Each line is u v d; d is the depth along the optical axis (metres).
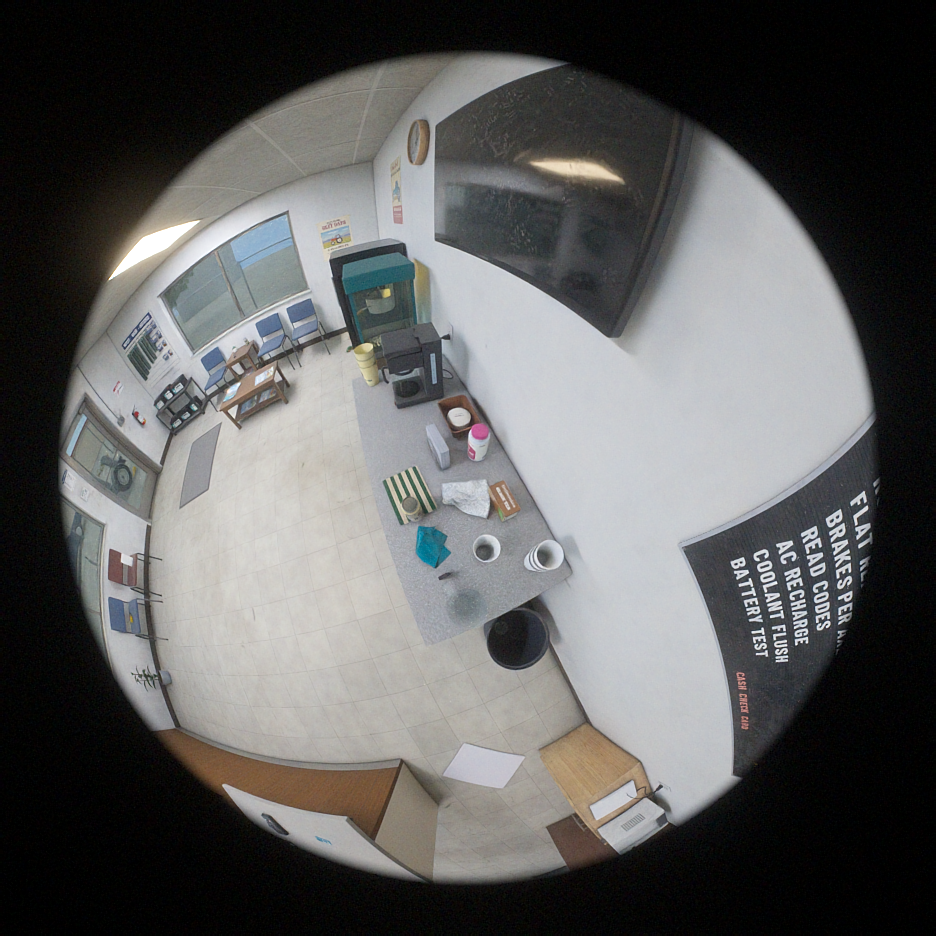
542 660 1.285
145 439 1.319
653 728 0.358
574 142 0.099
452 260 0.785
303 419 2.224
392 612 1.422
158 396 1.470
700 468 0.271
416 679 1.190
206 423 2.180
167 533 1.301
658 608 0.406
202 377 2.089
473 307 0.809
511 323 0.639
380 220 1.752
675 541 0.347
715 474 0.244
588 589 0.713
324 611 1.358
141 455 1.220
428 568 0.777
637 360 0.327
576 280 0.287
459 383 1.239
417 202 0.787
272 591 1.354
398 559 0.785
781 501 0.125
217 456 1.920
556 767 0.632
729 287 0.118
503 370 0.800
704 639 0.259
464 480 0.954
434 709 1.078
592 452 0.532
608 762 0.484
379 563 1.589
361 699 1.054
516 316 0.601
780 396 0.108
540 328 0.534
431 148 0.404
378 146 0.722
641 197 0.109
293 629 1.239
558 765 0.644
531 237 0.311
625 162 0.081
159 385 1.466
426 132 0.320
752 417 0.161
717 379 0.200
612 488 0.500
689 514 0.308
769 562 0.140
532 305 0.519
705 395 0.229
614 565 0.555
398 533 0.832
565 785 0.443
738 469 0.201
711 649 0.233
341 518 1.732
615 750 0.554
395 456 0.993
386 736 0.912
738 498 0.206
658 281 0.216
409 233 1.101
